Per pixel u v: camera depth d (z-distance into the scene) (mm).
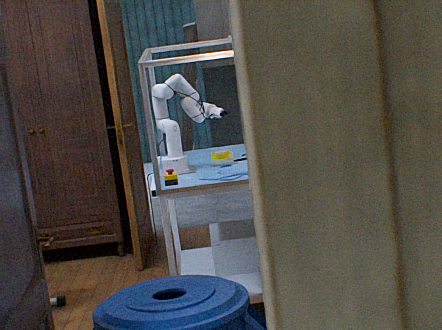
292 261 417
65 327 5564
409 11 407
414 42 410
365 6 401
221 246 5363
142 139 10435
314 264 419
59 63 6586
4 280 2992
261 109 403
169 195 4897
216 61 8730
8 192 3214
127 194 6386
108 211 6792
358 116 409
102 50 6946
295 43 400
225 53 4757
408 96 414
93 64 6585
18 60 6582
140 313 3416
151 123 4811
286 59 401
